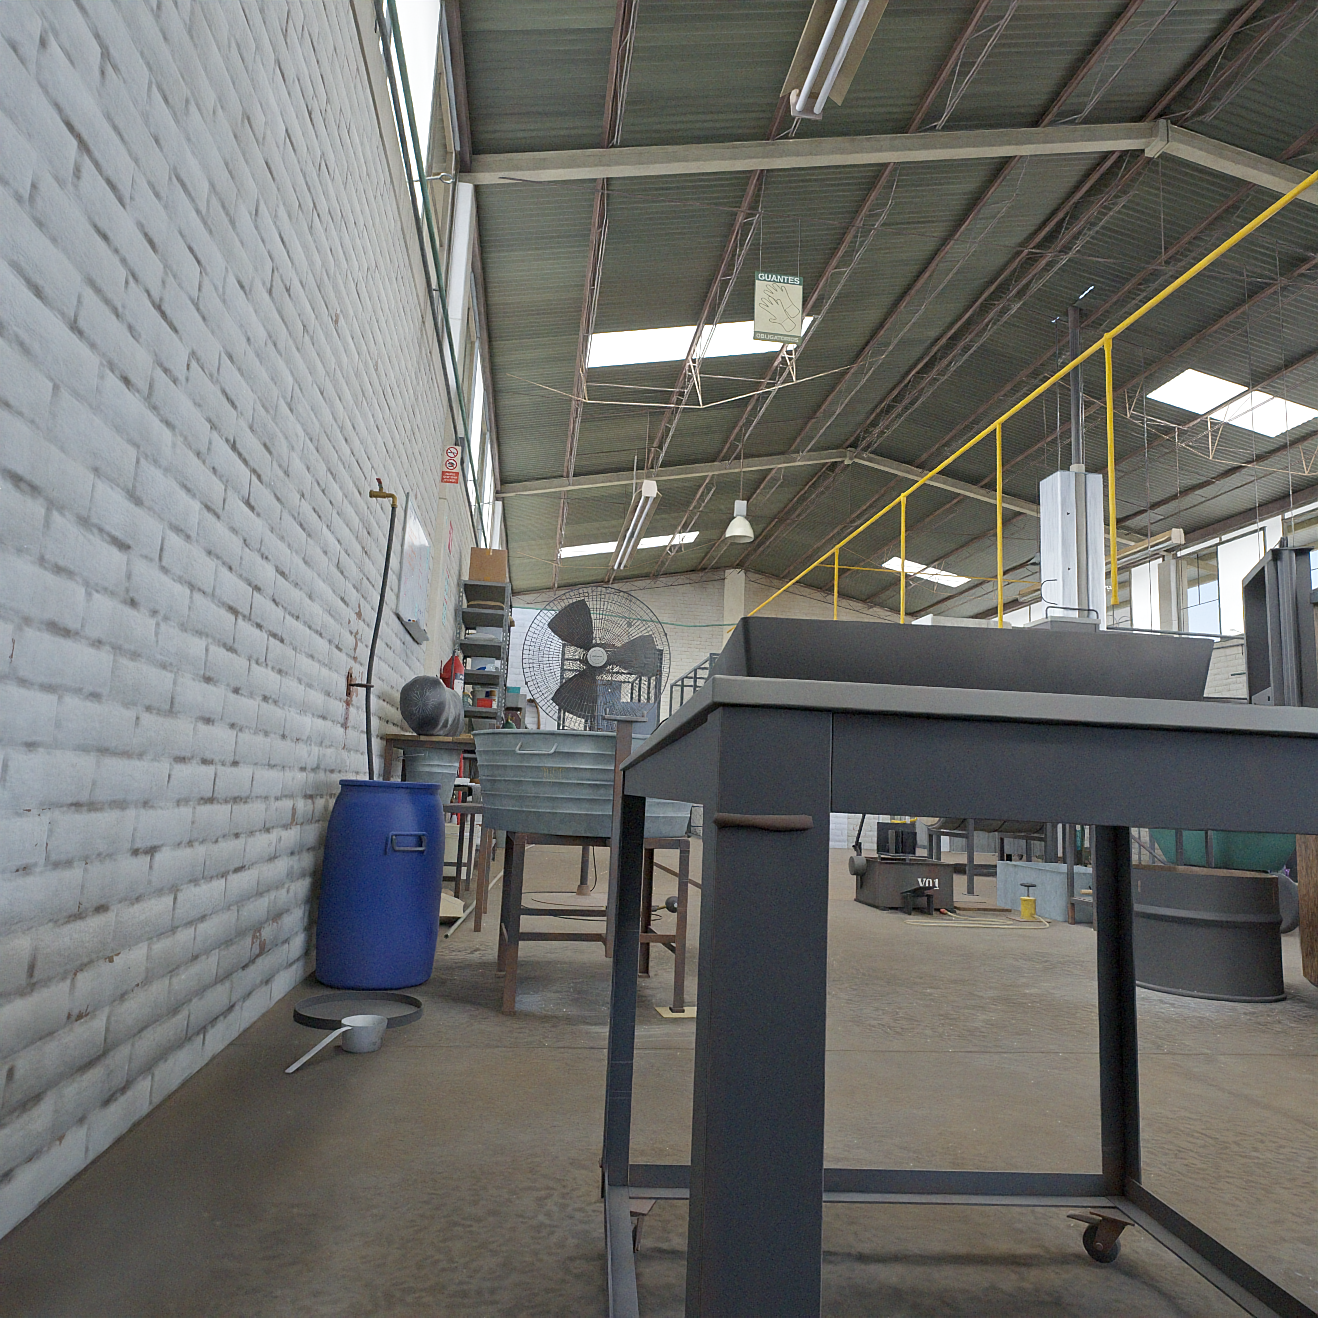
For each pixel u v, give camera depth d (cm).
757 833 31.9
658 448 1275.5
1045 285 935.7
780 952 31.3
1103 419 1097.4
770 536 1895.4
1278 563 314.7
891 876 576.3
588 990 303.8
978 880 841.4
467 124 588.9
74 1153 146.7
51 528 128.5
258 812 235.6
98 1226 132.5
